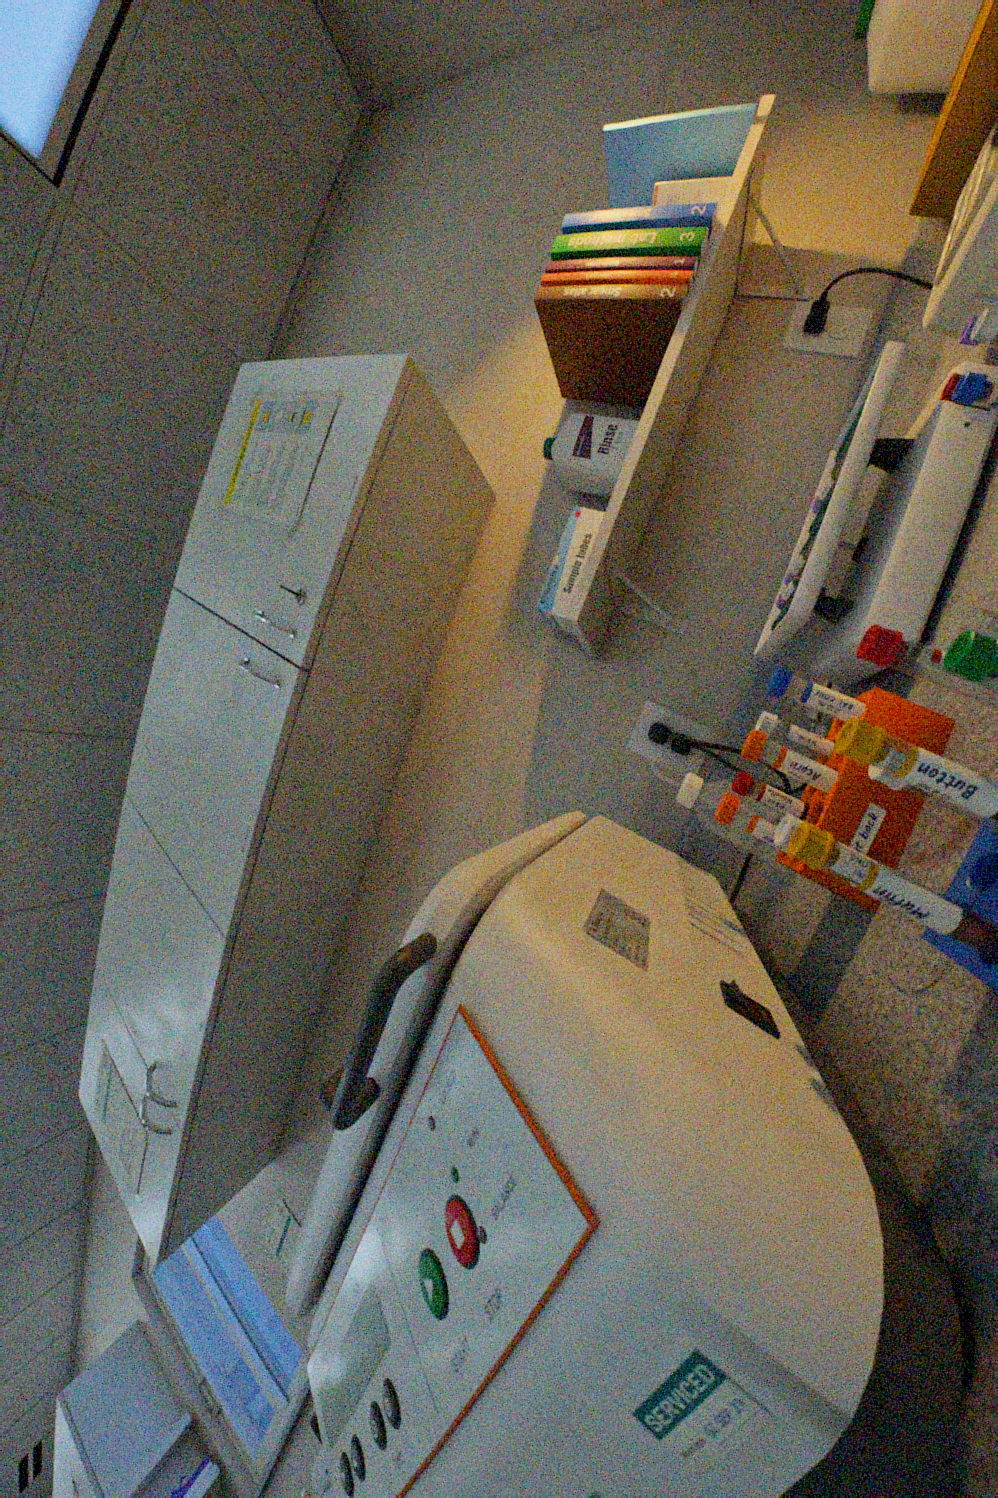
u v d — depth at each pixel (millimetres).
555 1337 107
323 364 575
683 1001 158
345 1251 203
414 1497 131
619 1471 92
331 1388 183
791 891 375
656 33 677
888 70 441
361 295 1021
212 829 635
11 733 956
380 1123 204
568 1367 102
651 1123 113
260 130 881
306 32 846
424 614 745
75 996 1336
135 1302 1436
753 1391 80
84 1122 1518
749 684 571
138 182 752
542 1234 115
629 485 502
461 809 796
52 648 977
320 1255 215
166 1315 1392
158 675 750
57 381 791
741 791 310
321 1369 194
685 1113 112
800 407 563
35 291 702
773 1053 146
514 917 184
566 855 284
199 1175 750
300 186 1014
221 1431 1201
